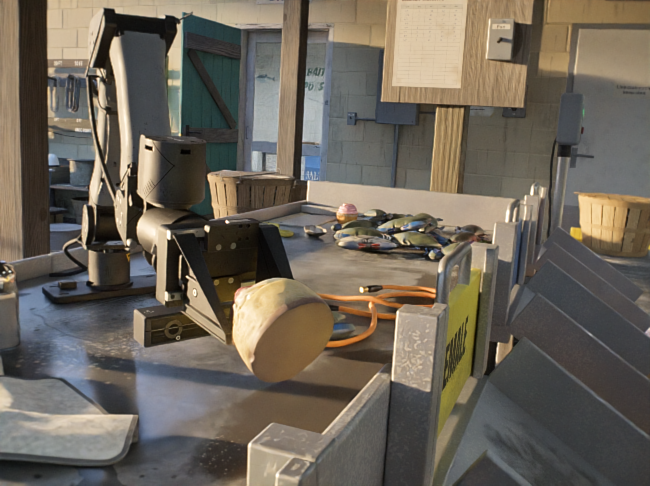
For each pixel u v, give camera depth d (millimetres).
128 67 733
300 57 4525
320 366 740
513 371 723
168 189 616
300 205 2038
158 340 590
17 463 495
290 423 593
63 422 535
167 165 610
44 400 594
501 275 925
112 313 894
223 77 5838
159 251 567
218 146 5905
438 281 534
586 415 700
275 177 3260
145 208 659
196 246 541
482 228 1886
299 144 4684
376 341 840
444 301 535
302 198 3695
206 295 520
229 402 630
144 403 616
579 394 699
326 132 5853
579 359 916
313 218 1890
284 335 490
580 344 912
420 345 438
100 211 912
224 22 6066
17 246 2438
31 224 2448
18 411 542
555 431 715
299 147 4690
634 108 4850
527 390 720
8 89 2343
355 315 951
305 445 246
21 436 501
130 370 695
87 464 493
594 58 4902
